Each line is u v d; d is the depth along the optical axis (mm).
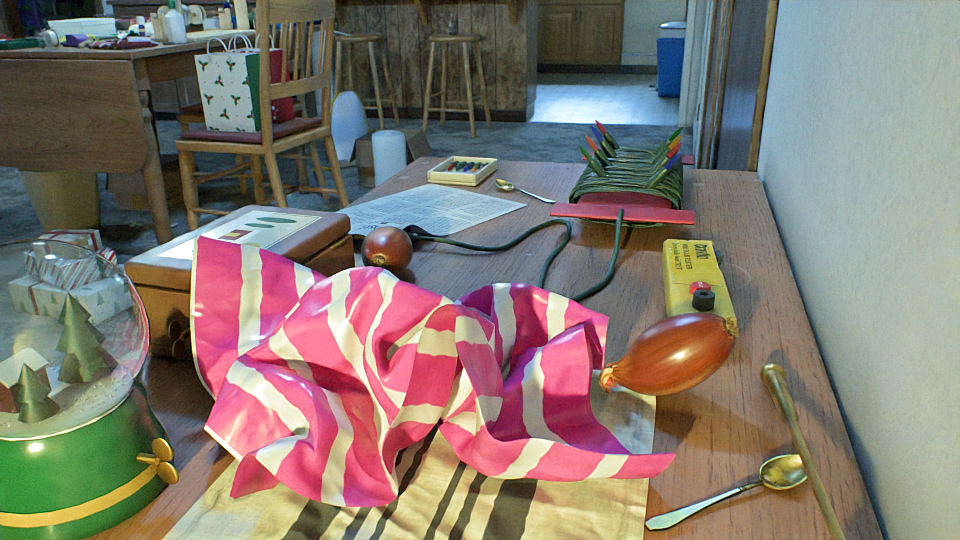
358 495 331
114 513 323
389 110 5326
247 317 416
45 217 2831
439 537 313
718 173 883
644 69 7443
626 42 7308
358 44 5209
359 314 367
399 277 592
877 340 369
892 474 329
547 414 387
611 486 343
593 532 315
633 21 7215
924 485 290
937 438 281
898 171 359
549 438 372
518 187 841
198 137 2452
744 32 1376
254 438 347
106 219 3151
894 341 342
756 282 569
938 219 300
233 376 363
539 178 877
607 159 748
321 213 532
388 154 3249
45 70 2292
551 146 4351
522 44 4905
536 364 379
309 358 379
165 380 445
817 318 515
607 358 460
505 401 374
